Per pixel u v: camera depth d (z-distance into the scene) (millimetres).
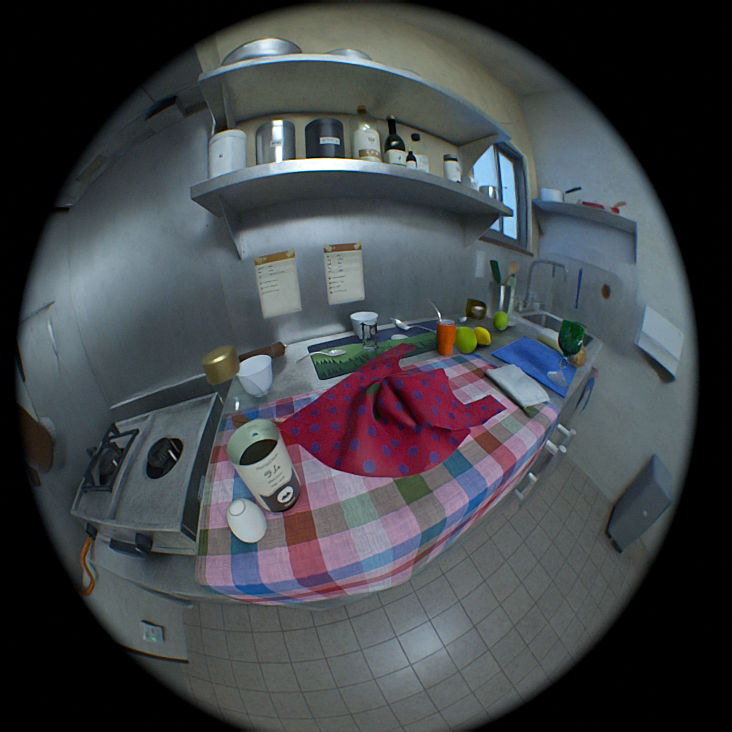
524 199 720
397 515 199
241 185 270
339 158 312
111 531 132
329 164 295
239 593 133
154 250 349
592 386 525
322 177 334
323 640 404
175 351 512
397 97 262
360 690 199
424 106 286
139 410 493
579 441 801
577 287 660
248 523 155
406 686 196
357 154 372
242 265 500
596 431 663
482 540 690
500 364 454
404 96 253
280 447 179
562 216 597
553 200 528
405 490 226
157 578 159
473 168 575
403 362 494
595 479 620
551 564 426
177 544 206
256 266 518
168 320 463
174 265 405
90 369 323
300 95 232
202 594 182
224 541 165
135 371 457
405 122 391
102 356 354
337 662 318
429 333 638
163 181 255
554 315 917
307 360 540
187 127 186
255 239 481
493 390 369
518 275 905
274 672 232
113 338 367
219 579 124
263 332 613
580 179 326
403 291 721
